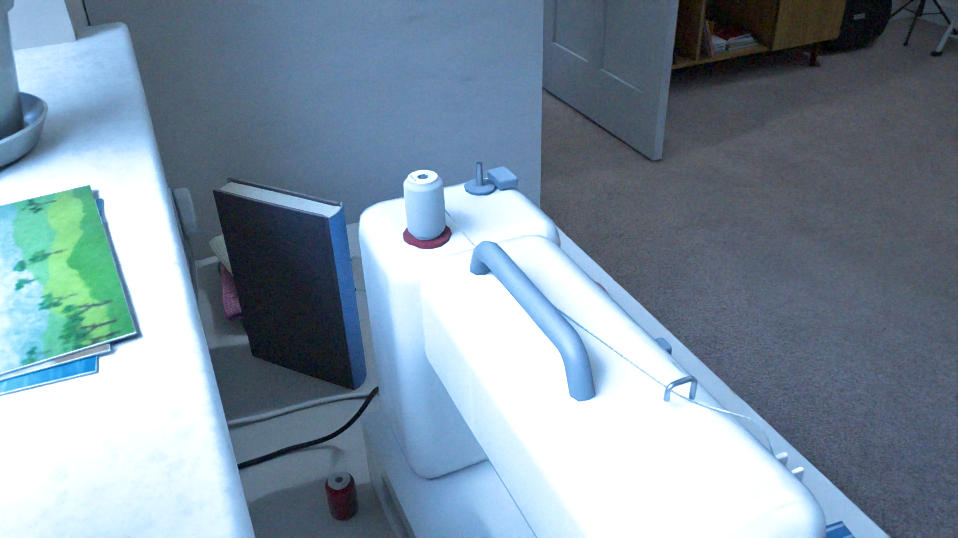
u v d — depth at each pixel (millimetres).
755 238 2512
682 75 3765
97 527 257
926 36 4144
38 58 671
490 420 446
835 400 1887
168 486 271
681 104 3463
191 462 279
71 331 339
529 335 447
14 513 263
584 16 3206
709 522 336
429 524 602
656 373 417
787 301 2225
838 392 1910
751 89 3587
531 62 1259
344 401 843
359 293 1011
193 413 300
